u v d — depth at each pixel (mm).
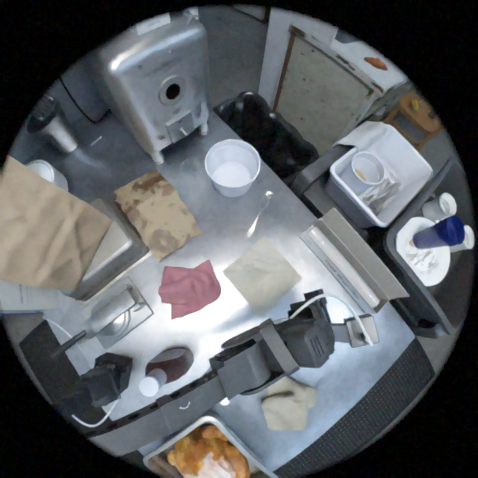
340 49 986
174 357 512
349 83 1076
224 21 2134
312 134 1587
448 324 480
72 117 783
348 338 303
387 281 581
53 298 625
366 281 661
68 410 333
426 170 661
